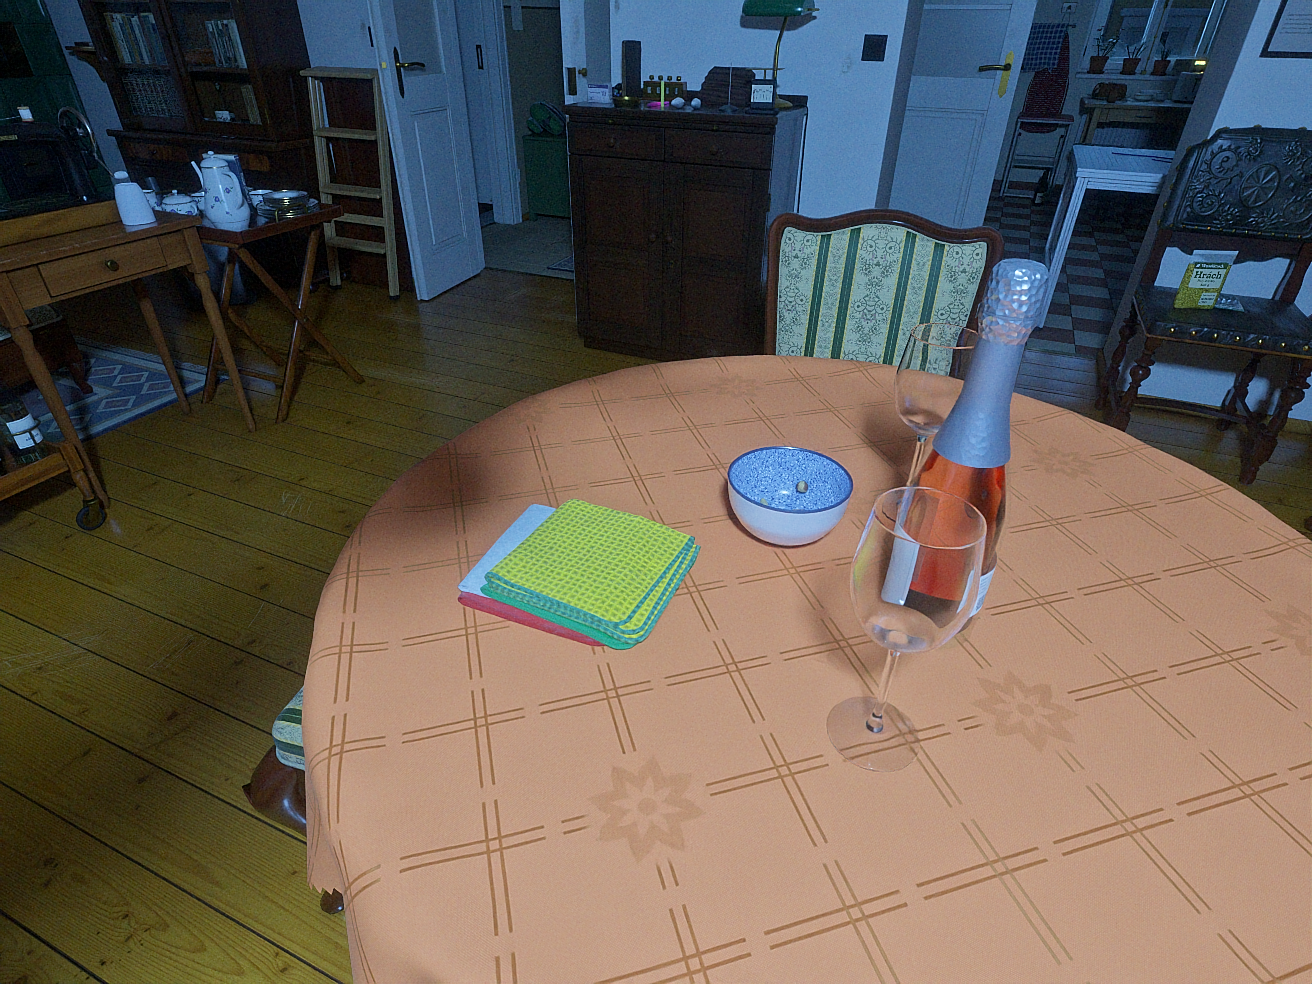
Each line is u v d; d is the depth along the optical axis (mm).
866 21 2536
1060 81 5804
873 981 415
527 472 878
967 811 506
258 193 2566
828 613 674
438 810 502
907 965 423
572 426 979
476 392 2828
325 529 2065
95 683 1581
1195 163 2282
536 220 5235
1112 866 473
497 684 598
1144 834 492
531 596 653
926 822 498
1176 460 907
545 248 4615
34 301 1861
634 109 2571
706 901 452
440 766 532
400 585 701
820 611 676
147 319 2450
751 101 2471
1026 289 483
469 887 456
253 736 1468
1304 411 2584
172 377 2572
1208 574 727
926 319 1474
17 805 1336
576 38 2821
